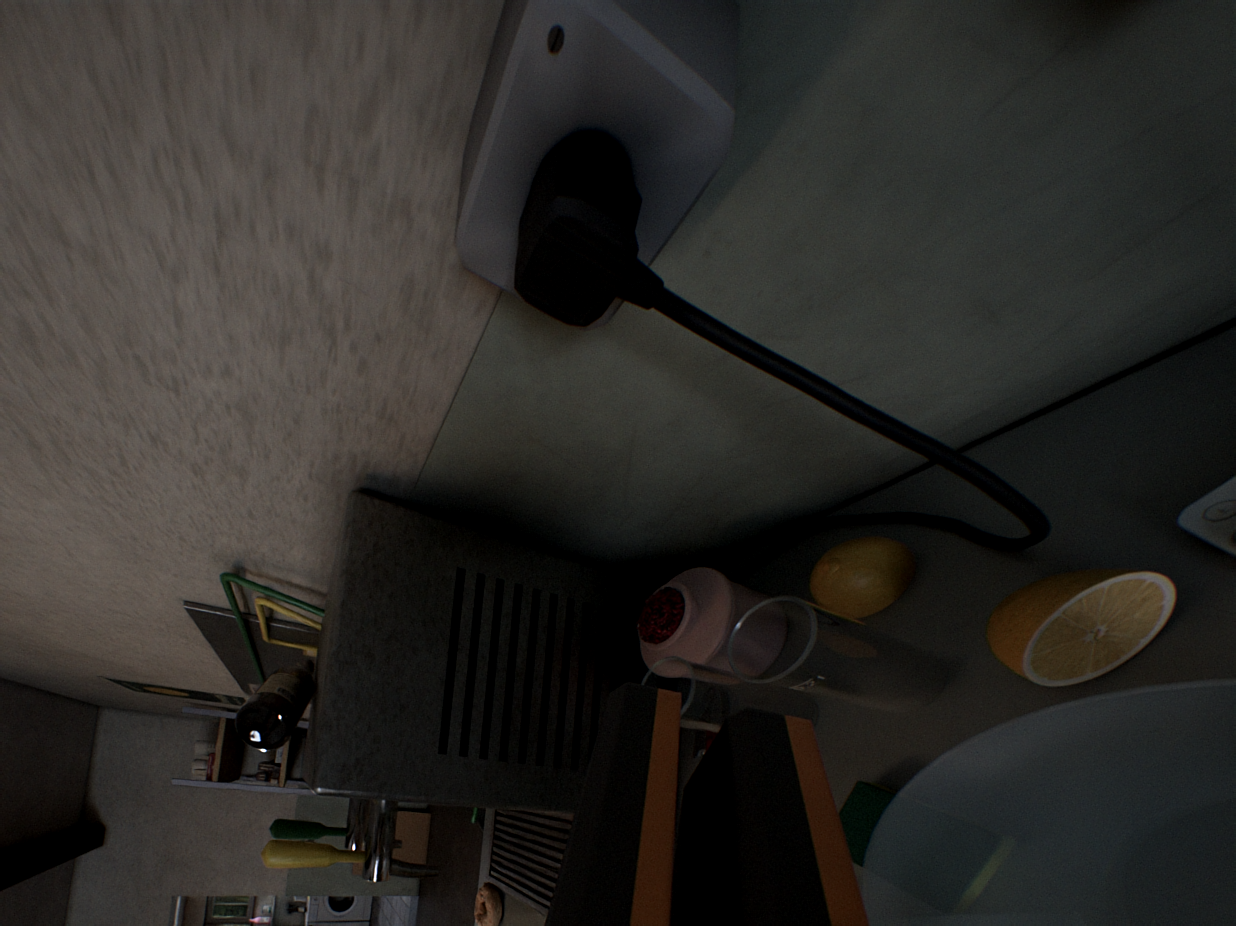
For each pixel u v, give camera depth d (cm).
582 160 14.9
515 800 45.3
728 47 14.2
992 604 28.3
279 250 23.5
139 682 188.3
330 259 23.7
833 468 34.2
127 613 91.6
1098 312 22.0
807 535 39.9
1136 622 22.0
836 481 35.5
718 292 23.2
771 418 30.4
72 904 325.6
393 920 493.1
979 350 24.5
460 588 43.8
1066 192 18.0
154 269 25.0
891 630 33.2
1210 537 20.6
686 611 38.4
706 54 13.7
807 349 25.5
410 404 32.6
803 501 38.2
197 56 17.0
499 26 15.2
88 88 18.2
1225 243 18.8
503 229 17.8
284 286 25.3
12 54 17.4
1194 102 15.3
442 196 20.6
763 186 18.9
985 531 29.0
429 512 45.6
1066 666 23.5
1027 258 20.3
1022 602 23.5
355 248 23.1
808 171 18.3
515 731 45.5
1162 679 22.2
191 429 37.4
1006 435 28.5
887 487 34.5
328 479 42.2
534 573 47.0
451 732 43.1
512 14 13.8
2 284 26.6
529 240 15.8
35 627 111.2
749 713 5.6
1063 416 26.3
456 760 43.1
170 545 59.1
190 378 32.2
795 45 15.2
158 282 25.7
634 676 51.3
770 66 15.8
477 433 34.5
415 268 23.7
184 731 354.8
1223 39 14.0
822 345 25.2
